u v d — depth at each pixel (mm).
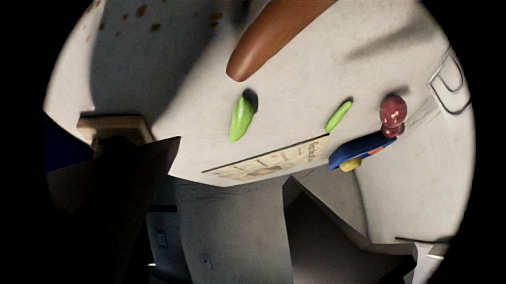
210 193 755
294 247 53
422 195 177
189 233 668
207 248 621
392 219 320
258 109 120
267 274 520
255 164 281
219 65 70
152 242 1860
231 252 601
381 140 255
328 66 81
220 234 652
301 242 51
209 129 134
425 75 65
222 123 129
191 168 244
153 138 122
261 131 160
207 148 175
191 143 152
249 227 651
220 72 75
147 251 58
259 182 740
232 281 516
